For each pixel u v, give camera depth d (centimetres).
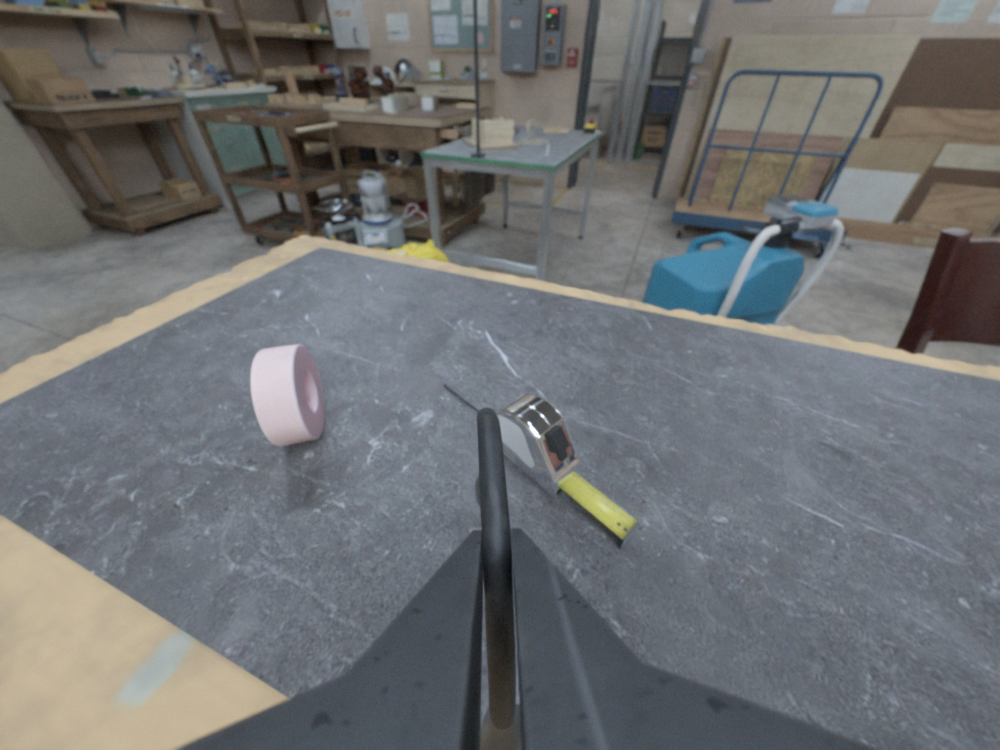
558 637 5.7
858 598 20.1
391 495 24.5
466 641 5.7
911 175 296.2
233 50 379.8
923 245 311.4
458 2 373.6
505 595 8.4
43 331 200.4
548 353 36.5
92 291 234.6
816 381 33.9
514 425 24.0
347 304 43.2
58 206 287.4
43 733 15.9
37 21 264.4
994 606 19.9
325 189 421.4
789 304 148.4
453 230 296.9
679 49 562.6
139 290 236.5
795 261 125.7
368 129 257.1
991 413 31.1
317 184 254.4
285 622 18.9
